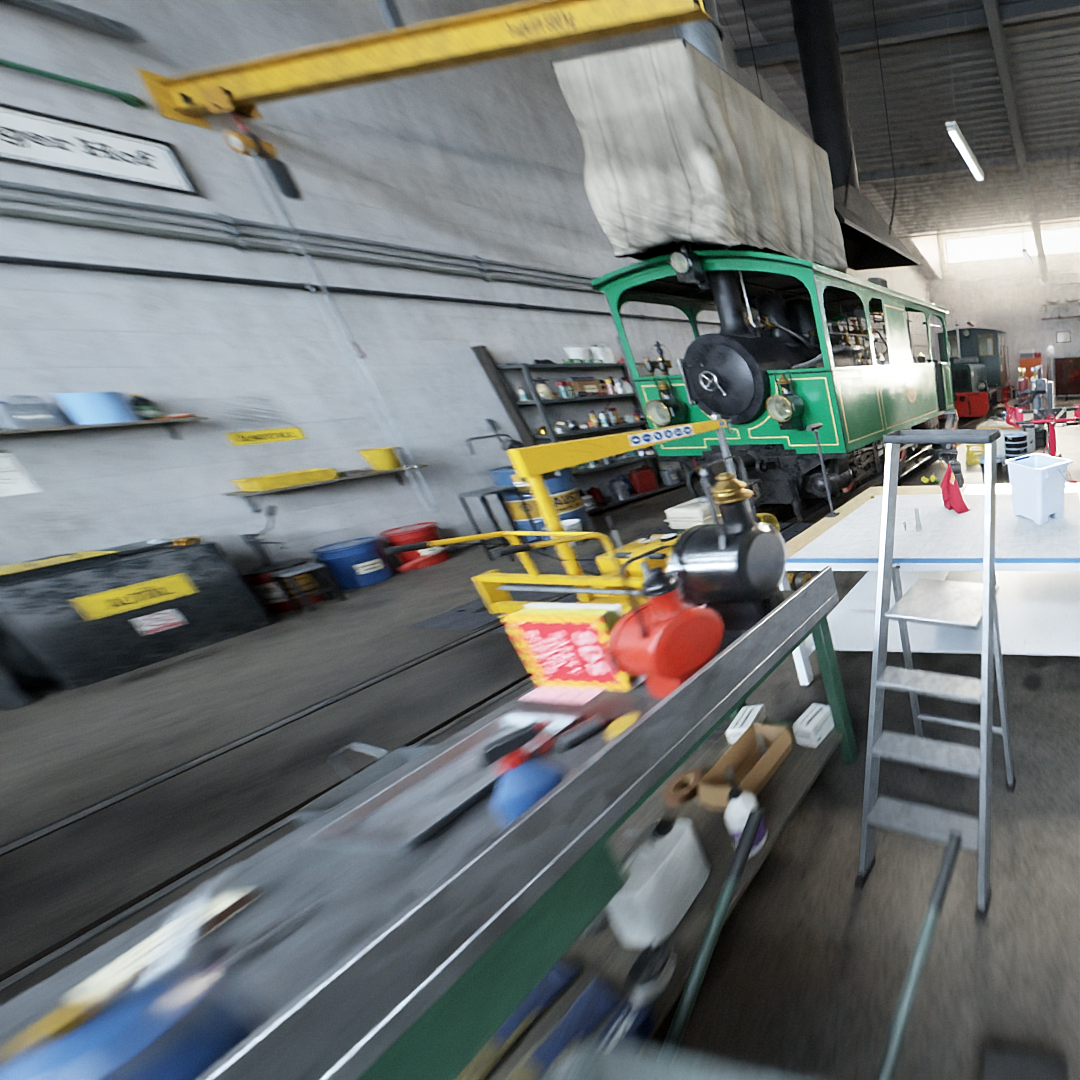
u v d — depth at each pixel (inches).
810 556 82.03
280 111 142.55
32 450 108.77
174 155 125.48
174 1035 19.45
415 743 83.16
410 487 169.70
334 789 68.60
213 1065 19.28
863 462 227.13
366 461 159.33
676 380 184.35
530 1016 40.65
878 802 58.76
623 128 143.92
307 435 147.26
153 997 19.59
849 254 312.46
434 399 176.06
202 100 124.52
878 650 57.67
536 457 89.34
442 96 178.60
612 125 143.57
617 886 38.46
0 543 105.52
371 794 36.94
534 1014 40.84
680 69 136.05
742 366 172.78
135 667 110.54
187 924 21.28
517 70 202.30
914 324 673.88
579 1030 39.56
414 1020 24.65
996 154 445.98
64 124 112.12
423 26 108.53
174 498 125.71
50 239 110.76
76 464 113.51
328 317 151.45
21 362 107.68
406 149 169.04
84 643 104.92
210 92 121.12
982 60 344.32
